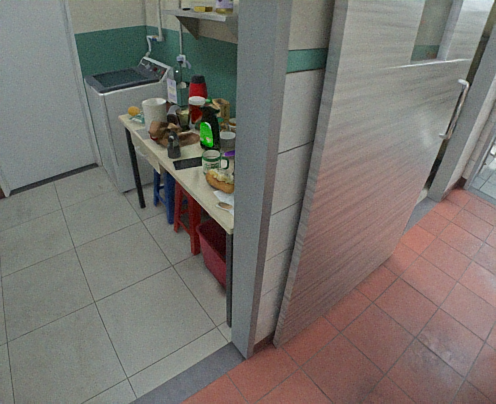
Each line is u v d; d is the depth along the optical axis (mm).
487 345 1380
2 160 2222
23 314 1471
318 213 919
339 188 924
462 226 2178
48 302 1549
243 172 823
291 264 1057
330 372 1313
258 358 1373
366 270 1685
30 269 1725
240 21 619
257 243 892
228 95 1726
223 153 1428
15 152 2262
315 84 696
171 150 1390
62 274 1716
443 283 1730
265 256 952
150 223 2129
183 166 1346
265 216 838
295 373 1312
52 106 2282
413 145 1169
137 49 2410
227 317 1471
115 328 1462
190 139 1569
